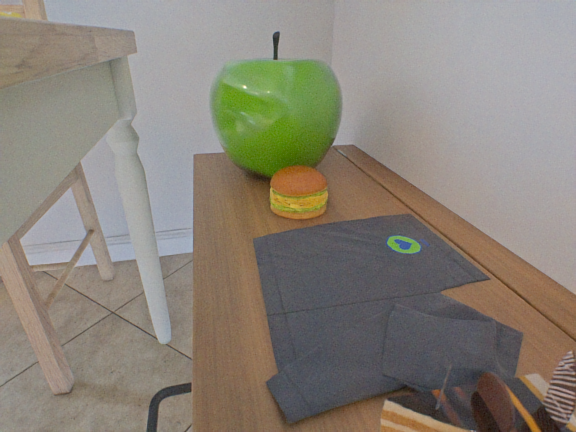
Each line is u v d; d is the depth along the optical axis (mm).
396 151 839
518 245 527
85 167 1145
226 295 438
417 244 546
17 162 288
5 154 272
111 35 488
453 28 613
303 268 487
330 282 460
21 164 294
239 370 339
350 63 1040
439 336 345
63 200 1174
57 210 1183
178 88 1109
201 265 495
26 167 302
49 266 921
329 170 856
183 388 331
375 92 910
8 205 269
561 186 453
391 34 808
